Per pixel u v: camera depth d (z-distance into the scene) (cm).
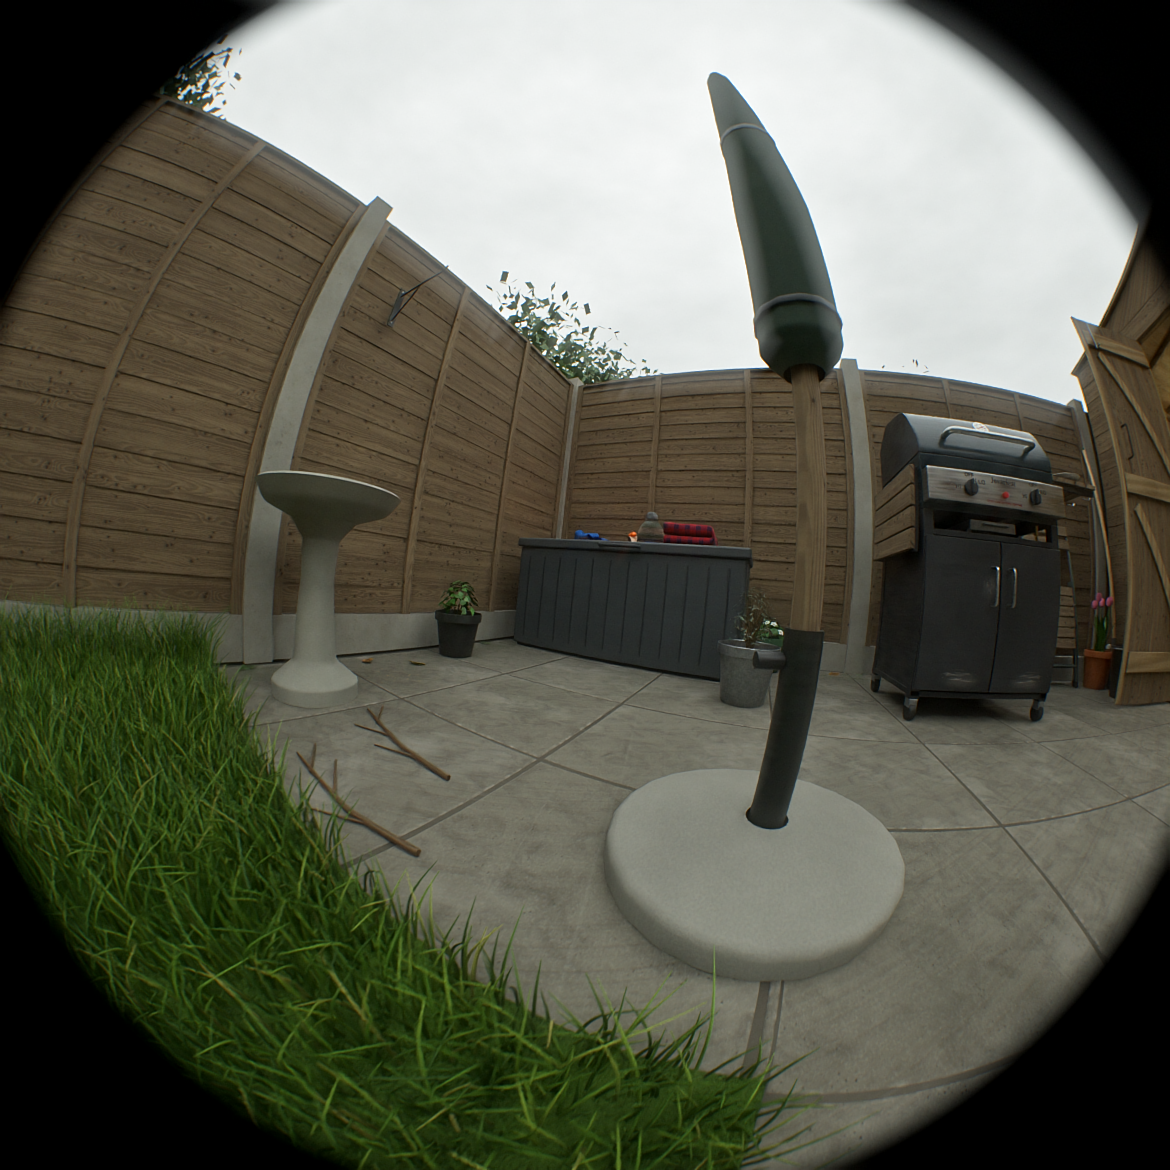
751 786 47.9
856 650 161.8
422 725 73.6
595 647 166.2
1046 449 105.8
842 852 29.5
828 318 34.3
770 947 19.5
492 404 180.0
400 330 121.5
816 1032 10.5
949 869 24.5
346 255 86.2
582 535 192.4
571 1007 17.0
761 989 17.3
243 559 81.0
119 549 44.6
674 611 151.6
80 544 32.6
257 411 78.9
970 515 84.2
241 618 80.8
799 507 39.4
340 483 65.6
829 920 20.7
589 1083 8.5
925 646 85.2
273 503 65.9
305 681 68.3
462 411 162.1
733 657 110.4
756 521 194.6
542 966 21.5
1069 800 21.3
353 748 56.1
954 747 61.5
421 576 150.6
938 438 86.2
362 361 109.9
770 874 28.2
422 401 139.8
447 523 162.0
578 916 28.8
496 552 193.2
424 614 151.7
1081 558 92.4
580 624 170.4
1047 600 62.1
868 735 79.4
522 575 186.9
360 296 100.9
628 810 44.4
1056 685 90.6
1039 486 62.2
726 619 141.6
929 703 101.5
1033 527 75.0
